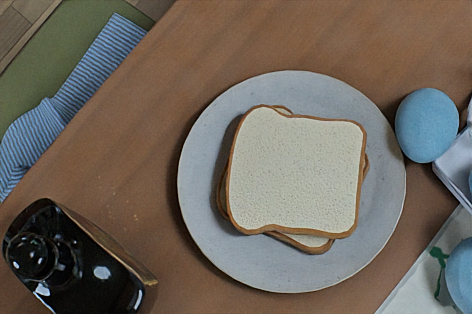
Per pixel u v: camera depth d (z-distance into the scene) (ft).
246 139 2.315
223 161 2.422
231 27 2.602
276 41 2.582
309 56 2.562
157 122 2.503
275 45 2.577
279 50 2.571
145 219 2.403
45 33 3.578
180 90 2.536
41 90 3.487
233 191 2.264
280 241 2.346
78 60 3.530
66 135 2.496
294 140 2.311
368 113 2.421
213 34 2.596
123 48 3.532
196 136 2.408
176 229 2.391
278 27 2.598
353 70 2.543
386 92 2.516
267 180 2.275
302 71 2.455
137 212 2.410
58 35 3.573
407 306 2.295
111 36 3.553
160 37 2.598
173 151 2.471
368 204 2.359
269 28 2.597
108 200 2.424
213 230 2.330
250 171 2.284
